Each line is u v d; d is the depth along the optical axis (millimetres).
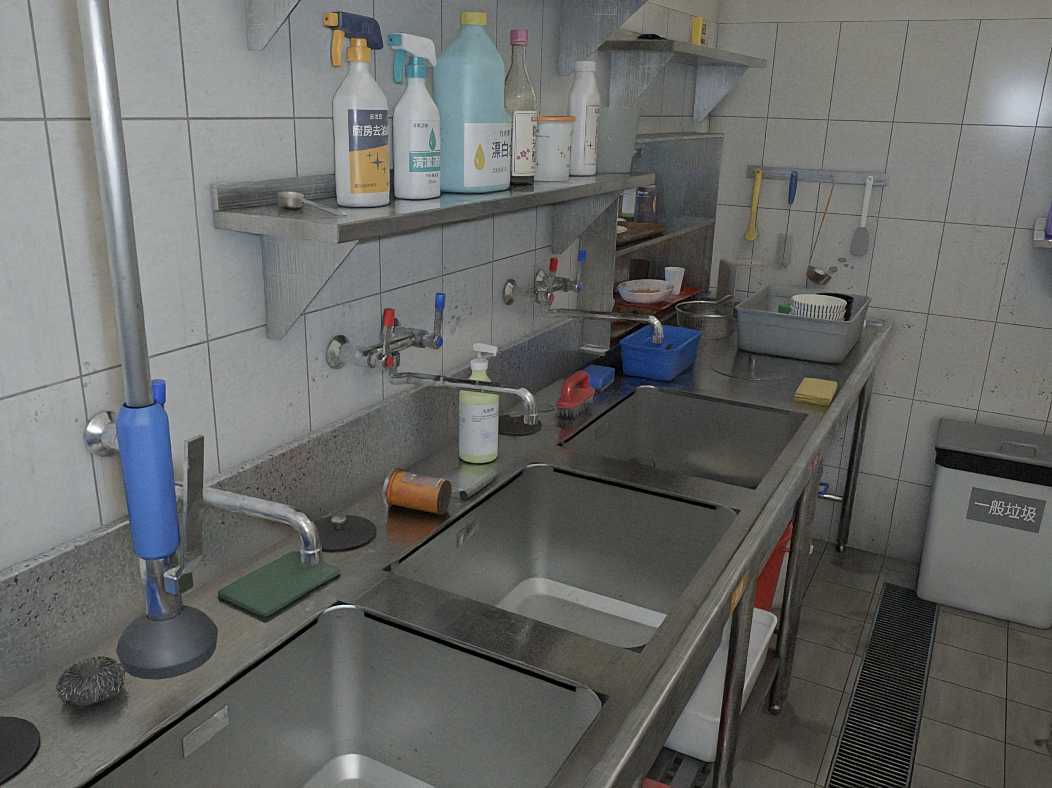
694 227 2806
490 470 1707
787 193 3015
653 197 2737
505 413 2020
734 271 2913
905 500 3102
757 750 2207
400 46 1313
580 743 987
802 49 2871
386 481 1510
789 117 2946
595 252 2278
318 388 1469
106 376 1103
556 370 2249
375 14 1431
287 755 1212
